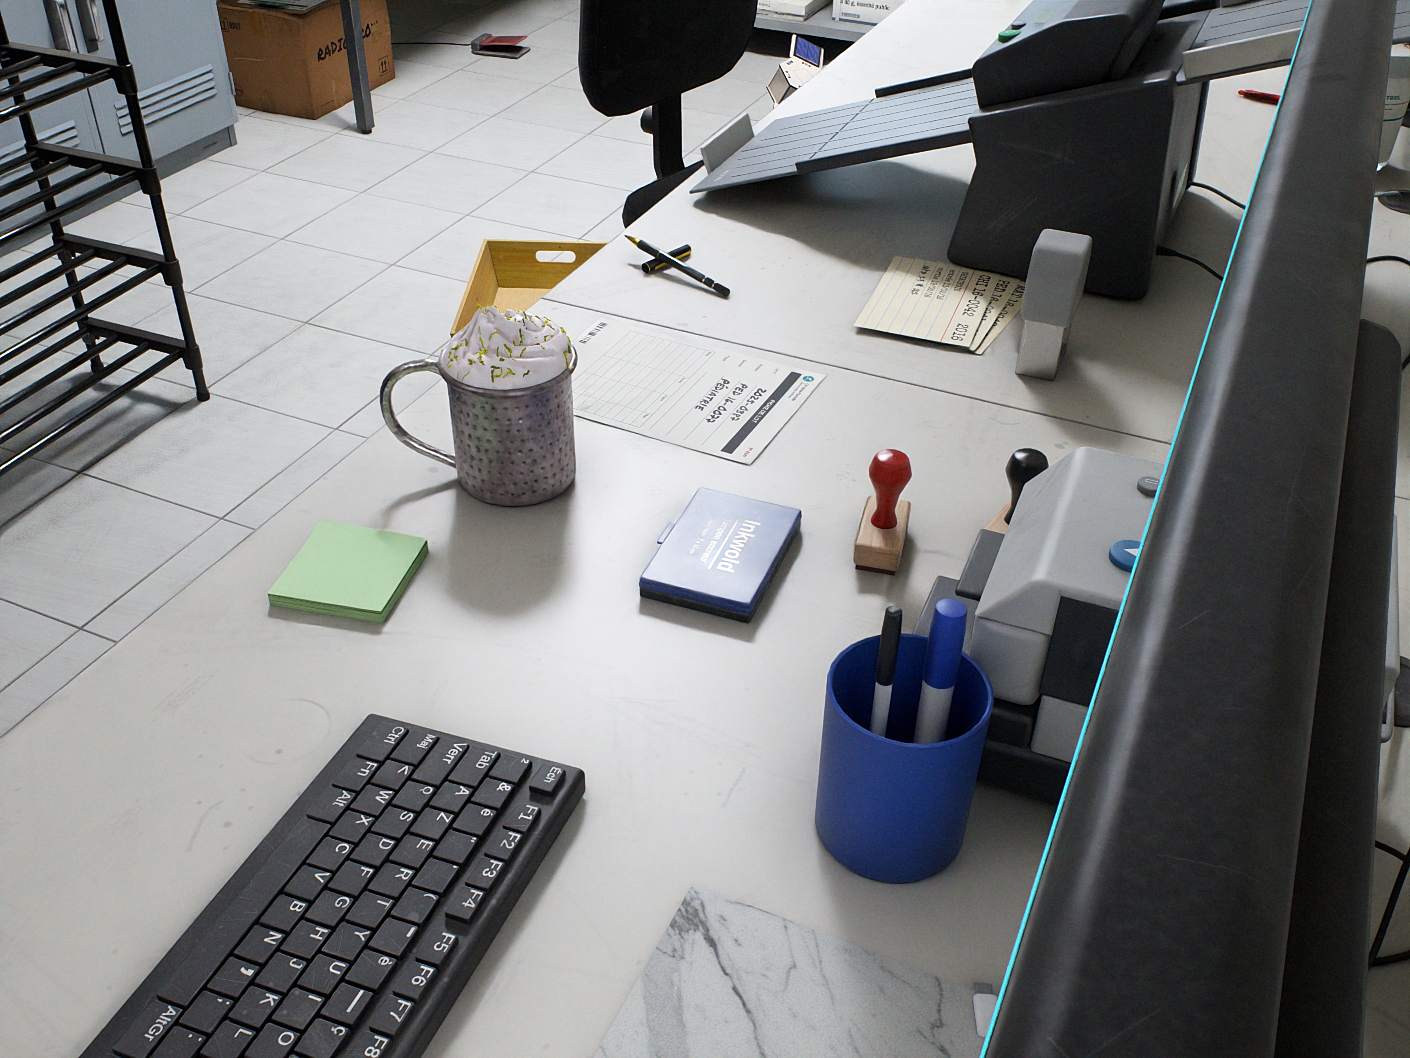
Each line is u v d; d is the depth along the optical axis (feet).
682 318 3.778
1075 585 2.039
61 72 6.816
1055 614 2.072
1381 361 0.946
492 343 2.840
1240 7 4.079
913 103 4.520
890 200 4.486
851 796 2.102
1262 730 0.360
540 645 2.647
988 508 3.049
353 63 11.290
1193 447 0.482
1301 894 0.564
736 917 2.115
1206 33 3.932
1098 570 2.070
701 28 6.953
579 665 2.602
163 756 2.392
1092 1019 0.289
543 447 2.948
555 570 2.842
